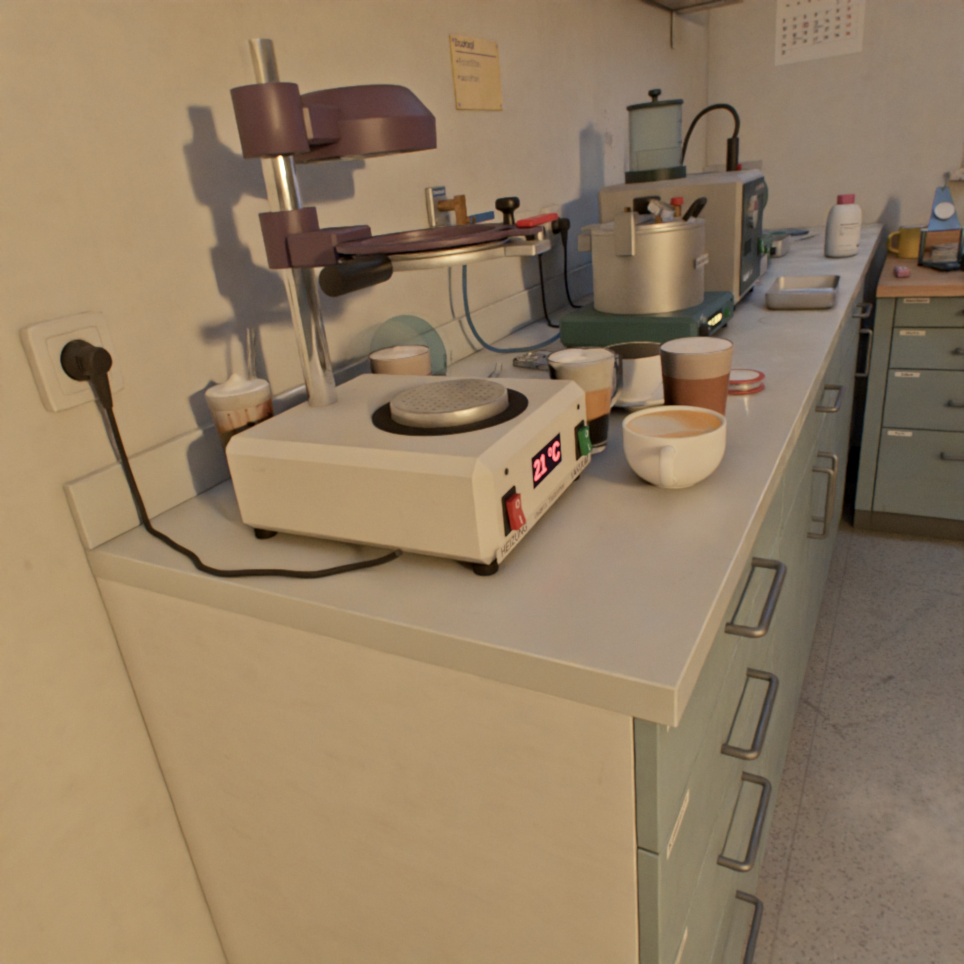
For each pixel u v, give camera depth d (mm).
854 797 1472
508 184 1450
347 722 651
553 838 579
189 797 857
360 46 1037
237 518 782
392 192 1134
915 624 1957
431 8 1171
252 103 637
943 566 2196
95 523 746
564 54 1605
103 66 720
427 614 575
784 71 2525
